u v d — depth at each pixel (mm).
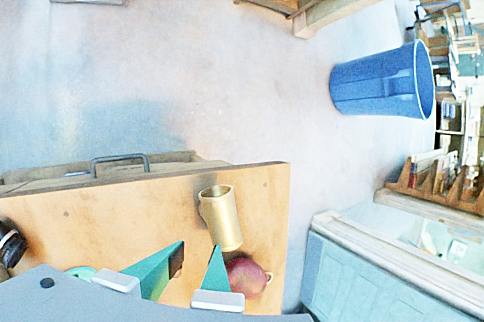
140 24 826
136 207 248
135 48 851
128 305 51
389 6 1964
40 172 583
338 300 1396
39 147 697
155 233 267
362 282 1184
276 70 1283
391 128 2269
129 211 244
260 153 1346
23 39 510
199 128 1119
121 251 245
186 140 1097
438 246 4097
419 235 4698
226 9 1026
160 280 99
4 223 141
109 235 234
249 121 1262
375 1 737
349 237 1352
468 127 2858
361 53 1720
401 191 2171
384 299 999
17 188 221
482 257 2804
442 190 1735
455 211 1466
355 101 1372
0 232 125
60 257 198
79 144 813
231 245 256
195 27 973
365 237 1294
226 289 82
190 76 1031
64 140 767
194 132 1110
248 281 290
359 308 1189
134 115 932
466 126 2864
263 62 1225
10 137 592
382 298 1014
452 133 3564
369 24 1742
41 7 507
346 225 1545
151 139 1002
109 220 232
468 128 2862
